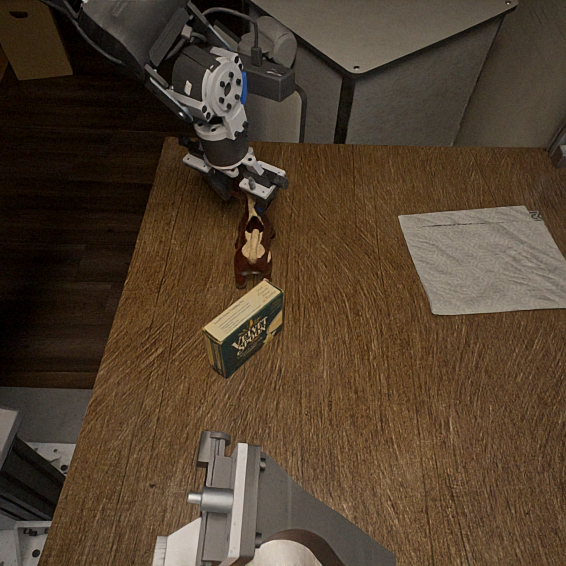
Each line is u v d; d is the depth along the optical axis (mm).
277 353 635
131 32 443
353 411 589
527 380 618
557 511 528
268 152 888
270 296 582
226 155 566
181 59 492
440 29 993
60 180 2021
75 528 511
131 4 443
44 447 875
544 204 809
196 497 190
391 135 1127
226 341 547
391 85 1004
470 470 550
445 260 730
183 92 501
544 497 535
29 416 920
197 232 766
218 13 2907
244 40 973
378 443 566
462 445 566
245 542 182
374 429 576
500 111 1228
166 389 603
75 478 540
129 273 714
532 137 1075
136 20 445
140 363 625
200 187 829
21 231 1846
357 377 616
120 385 606
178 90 504
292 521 200
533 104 1079
